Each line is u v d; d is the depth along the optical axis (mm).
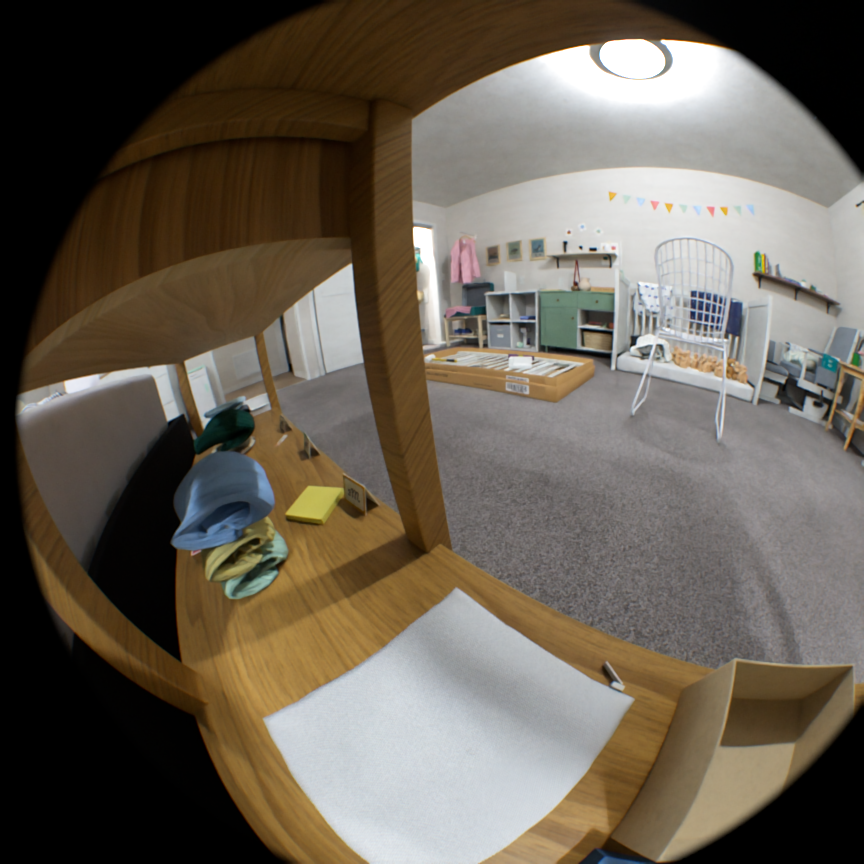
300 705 109
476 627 188
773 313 1355
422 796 58
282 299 291
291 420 1440
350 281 2676
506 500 724
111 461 146
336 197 136
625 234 2090
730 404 1366
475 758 92
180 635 109
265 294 224
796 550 331
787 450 763
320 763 65
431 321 4225
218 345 560
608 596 426
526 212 2630
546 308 2723
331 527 320
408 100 87
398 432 216
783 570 310
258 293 206
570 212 2320
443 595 235
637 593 416
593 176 1894
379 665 160
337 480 423
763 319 1153
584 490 735
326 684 134
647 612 372
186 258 69
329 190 129
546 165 1910
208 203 61
